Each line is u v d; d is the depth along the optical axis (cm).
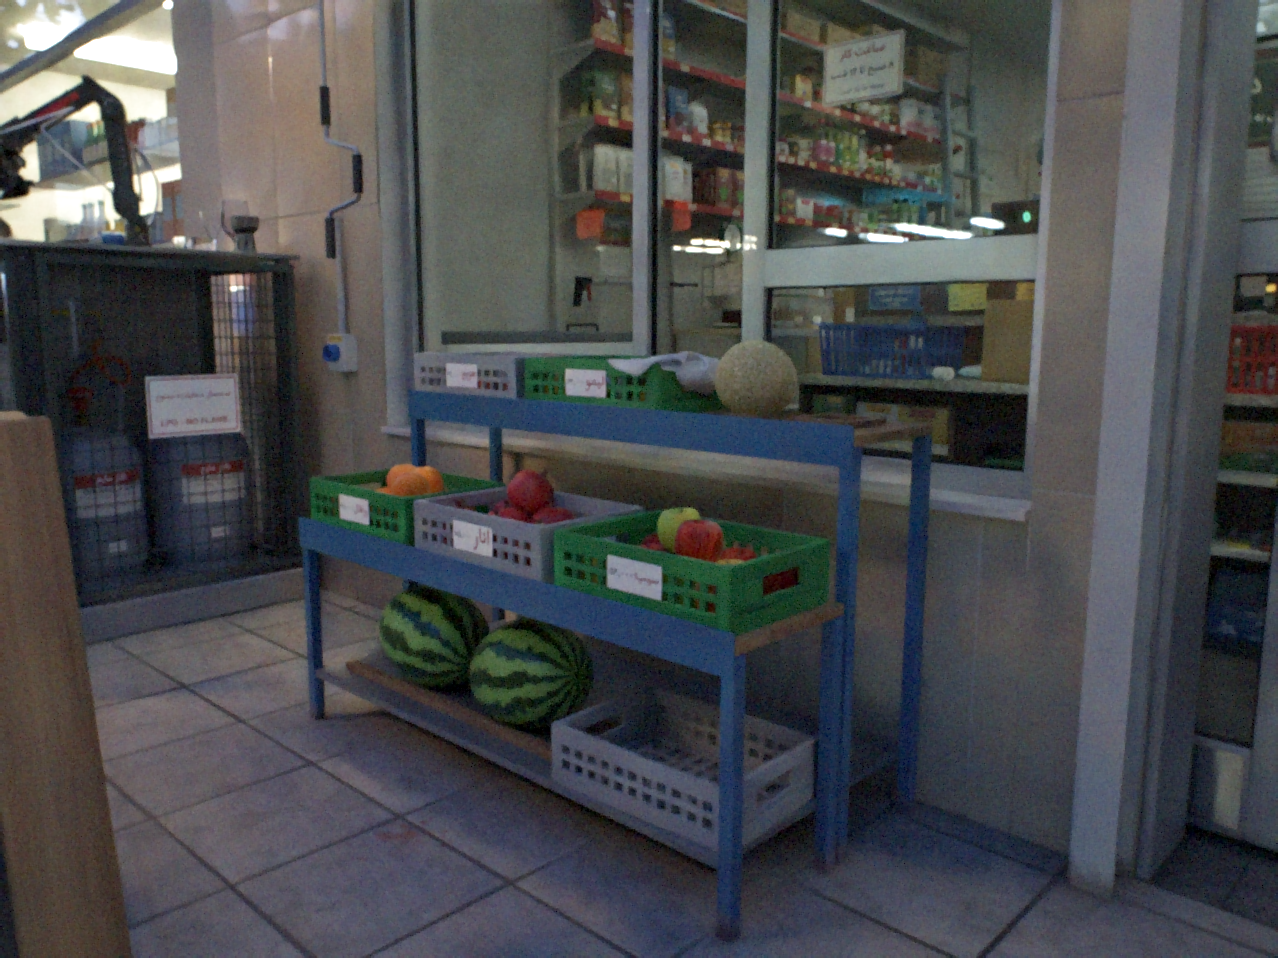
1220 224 146.3
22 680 40.5
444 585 177.8
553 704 175.8
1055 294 155.2
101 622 270.7
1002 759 169.3
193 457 299.5
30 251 269.1
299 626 286.0
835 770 156.0
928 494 169.3
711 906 148.8
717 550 148.1
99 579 283.7
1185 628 155.5
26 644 40.7
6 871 39.9
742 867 159.5
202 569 307.0
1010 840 168.0
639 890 152.9
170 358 338.2
